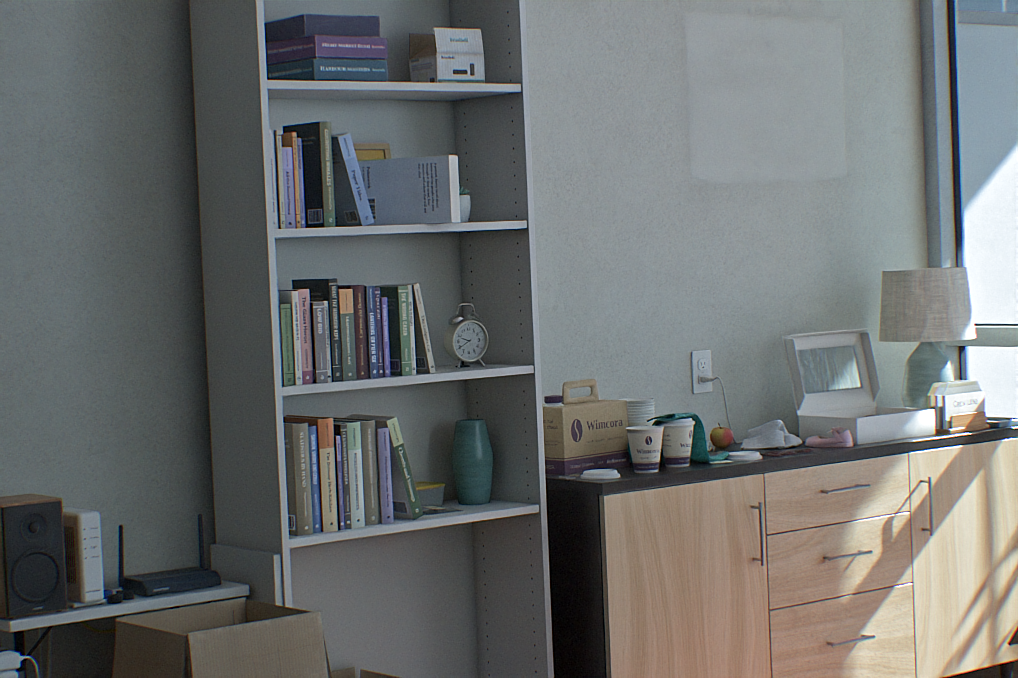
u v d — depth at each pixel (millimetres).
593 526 5126
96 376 4752
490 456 5186
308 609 5051
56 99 4686
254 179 4679
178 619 4590
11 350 4626
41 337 4669
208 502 4931
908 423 5838
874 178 6306
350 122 5112
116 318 4781
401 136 5204
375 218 4965
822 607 5555
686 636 5259
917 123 6421
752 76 5994
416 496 4954
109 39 4764
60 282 4696
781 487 5458
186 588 4674
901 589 5742
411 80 5111
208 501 4930
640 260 5742
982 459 5943
